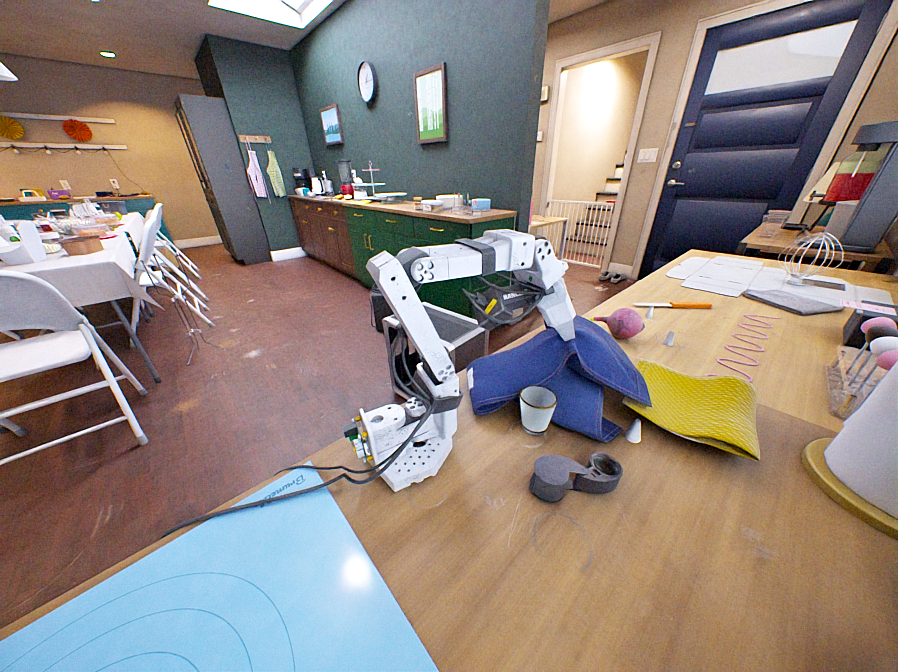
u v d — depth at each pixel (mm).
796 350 657
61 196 4036
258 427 1519
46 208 3981
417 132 2503
